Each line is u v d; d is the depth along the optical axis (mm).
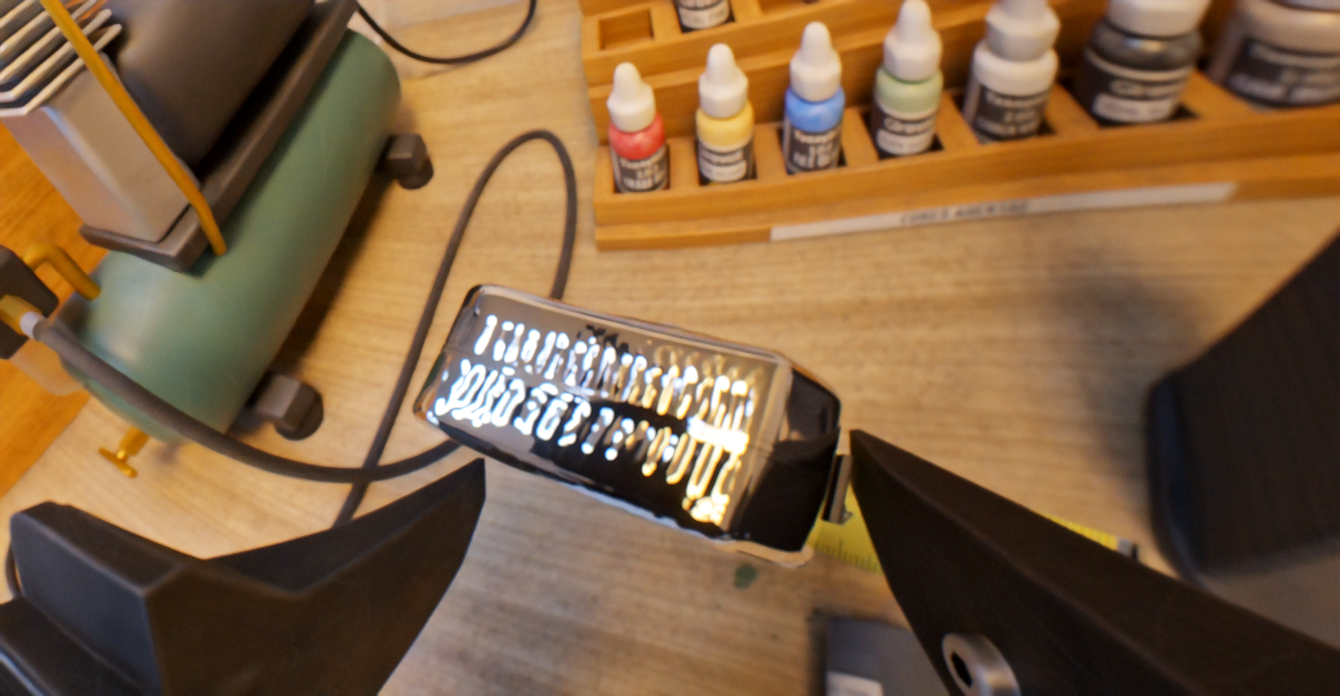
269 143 242
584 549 83
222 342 191
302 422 195
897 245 66
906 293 55
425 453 140
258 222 227
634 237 162
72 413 281
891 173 73
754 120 140
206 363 185
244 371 192
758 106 137
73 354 137
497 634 75
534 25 346
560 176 229
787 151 113
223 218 215
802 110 103
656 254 155
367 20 363
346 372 216
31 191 307
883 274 66
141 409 124
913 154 67
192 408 175
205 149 227
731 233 127
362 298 252
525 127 276
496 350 59
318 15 315
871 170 79
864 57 94
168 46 220
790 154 111
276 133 246
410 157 288
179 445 227
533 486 115
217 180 227
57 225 311
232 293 204
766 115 135
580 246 188
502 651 69
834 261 85
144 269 215
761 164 122
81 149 198
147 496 205
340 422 193
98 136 201
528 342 56
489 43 367
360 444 177
